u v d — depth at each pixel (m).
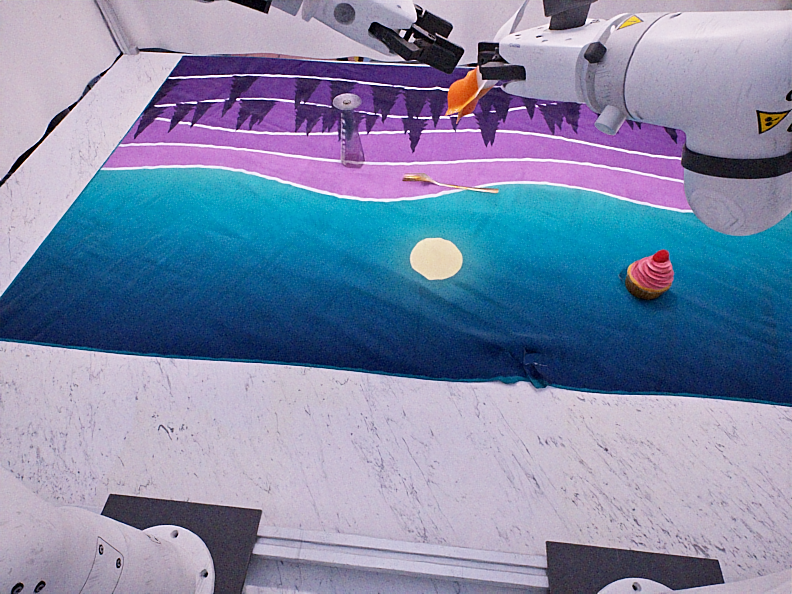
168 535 0.490
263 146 0.970
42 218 0.845
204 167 0.929
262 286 0.747
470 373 0.652
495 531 0.532
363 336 0.689
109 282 0.753
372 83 1.118
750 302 0.723
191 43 1.190
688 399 0.628
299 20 1.128
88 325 0.704
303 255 0.787
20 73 0.949
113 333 0.695
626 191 0.880
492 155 0.948
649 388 0.637
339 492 0.558
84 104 1.070
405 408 0.622
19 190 0.891
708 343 0.679
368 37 0.470
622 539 0.527
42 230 0.826
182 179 0.907
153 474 0.572
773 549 0.520
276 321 0.706
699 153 0.325
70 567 0.279
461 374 0.651
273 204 0.863
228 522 0.506
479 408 0.622
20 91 0.945
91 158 0.950
